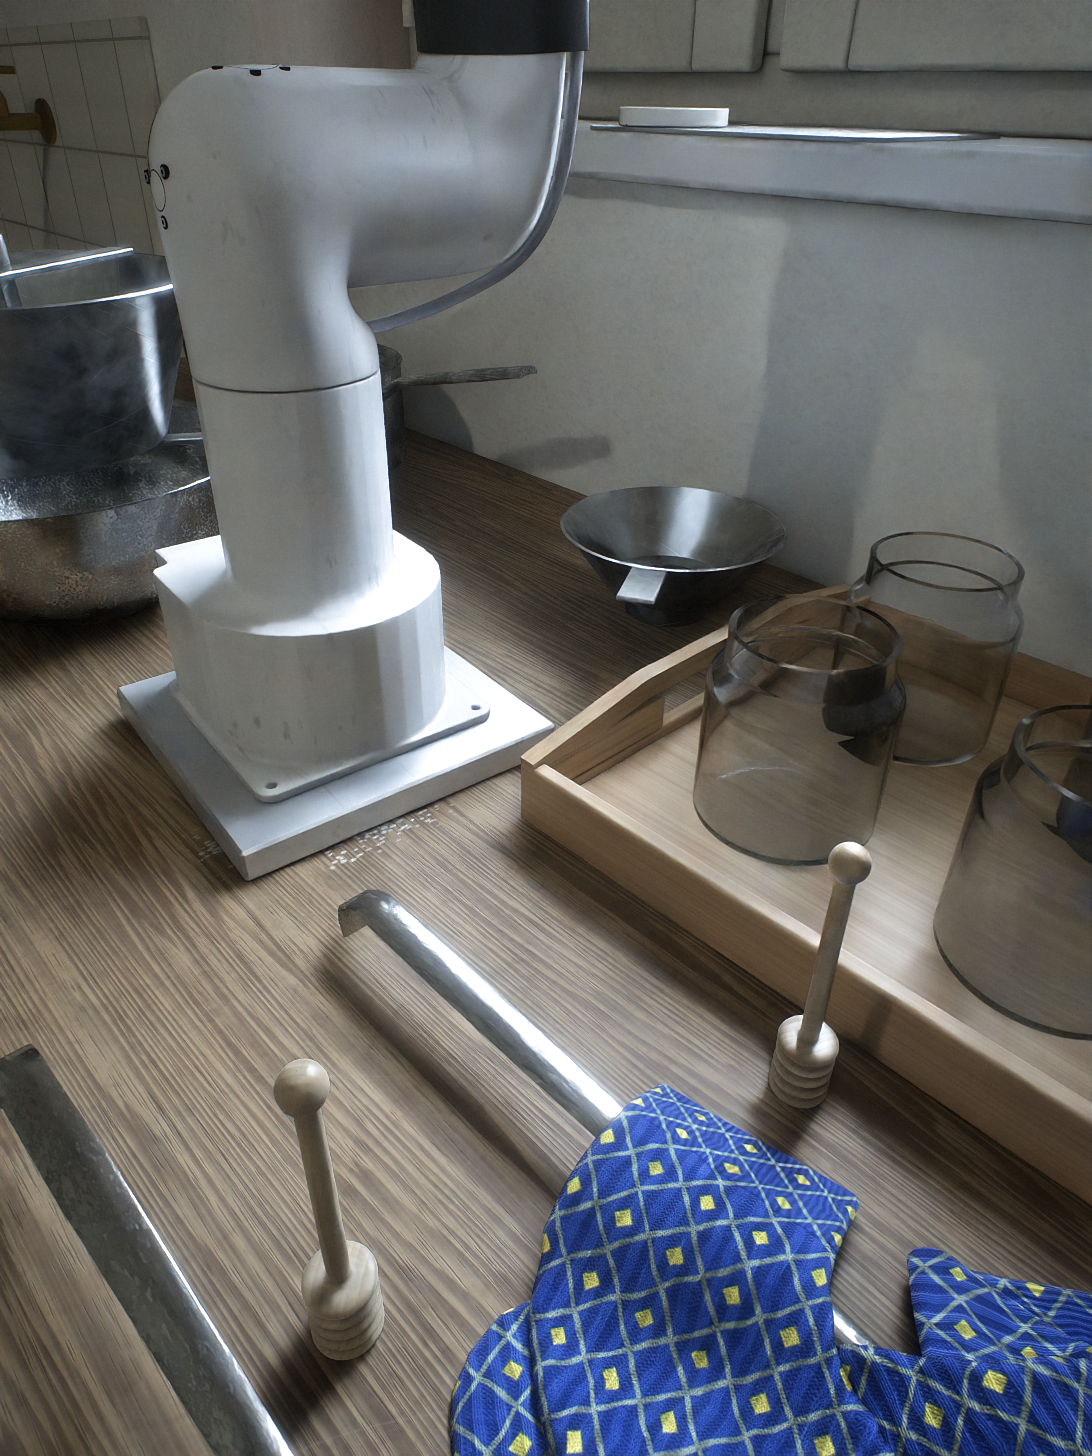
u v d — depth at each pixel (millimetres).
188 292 375
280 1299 278
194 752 476
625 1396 253
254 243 356
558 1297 272
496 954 391
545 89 396
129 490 730
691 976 382
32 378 509
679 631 628
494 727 499
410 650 456
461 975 353
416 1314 275
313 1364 264
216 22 996
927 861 430
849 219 588
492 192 403
